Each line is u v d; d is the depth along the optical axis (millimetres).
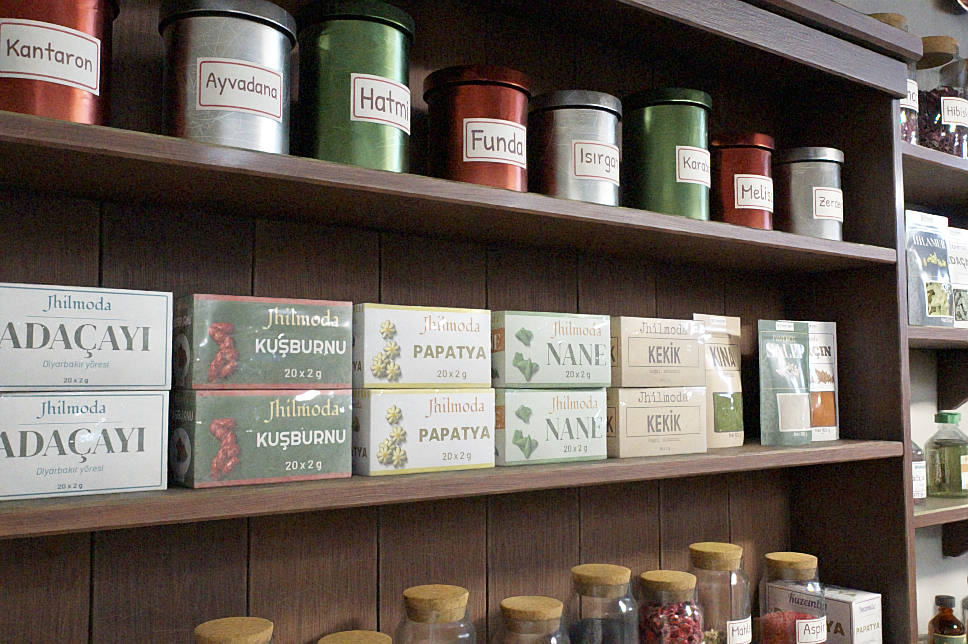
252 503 670
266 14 727
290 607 870
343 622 901
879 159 1239
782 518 1321
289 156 704
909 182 1429
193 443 681
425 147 991
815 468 1302
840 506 1267
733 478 1262
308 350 743
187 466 689
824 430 1216
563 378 894
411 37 867
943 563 1608
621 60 1178
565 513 1079
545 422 885
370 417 767
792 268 1263
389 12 805
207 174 685
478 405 836
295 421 729
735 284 1288
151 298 673
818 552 1293
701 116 1053
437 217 866
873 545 1225
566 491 1082
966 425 1683
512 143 886
